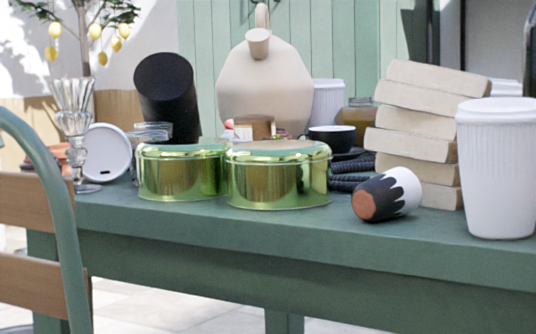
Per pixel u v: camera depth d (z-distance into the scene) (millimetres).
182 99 1446
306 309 1060
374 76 3541
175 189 1152
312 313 1056
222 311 3180
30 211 759
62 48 5132
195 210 1086
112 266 1256
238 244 1028
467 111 864
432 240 880
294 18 3735
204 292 1156
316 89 1672
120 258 1244
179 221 1080
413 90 1077
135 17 4950
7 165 4861
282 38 3784
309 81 1596
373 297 1002
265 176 1065
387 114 1131
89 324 742
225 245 1040
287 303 1076
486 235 874
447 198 1039
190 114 1500
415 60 3788
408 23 3714
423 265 887
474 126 857
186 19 4092
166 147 1151
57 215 715
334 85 1676
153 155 1155
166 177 1152
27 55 4931
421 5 3805
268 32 1539
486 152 852
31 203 757
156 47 5013
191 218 1067
